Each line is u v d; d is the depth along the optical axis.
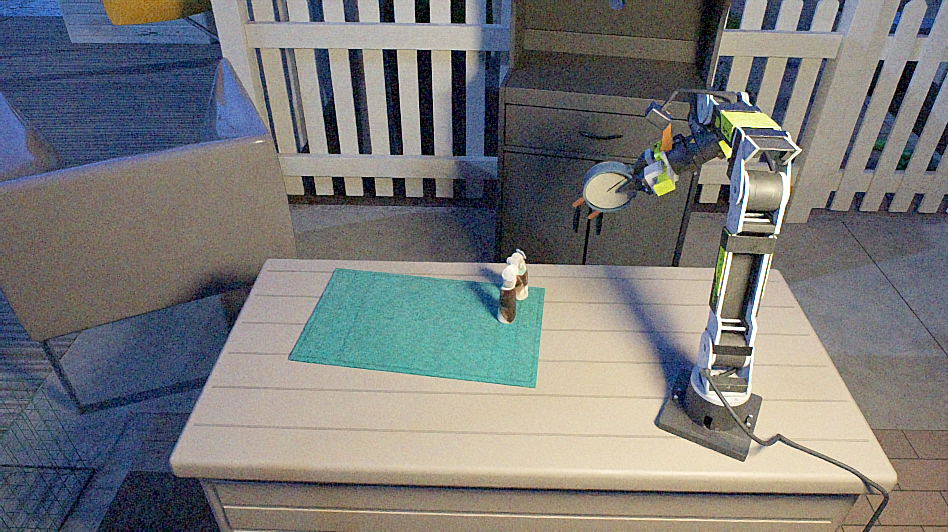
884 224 2.660
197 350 2.025
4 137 1.632
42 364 1.967
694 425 1.047
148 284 1.670
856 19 2.173
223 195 1.633
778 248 2.510
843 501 1.063
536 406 1.098
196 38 4.470
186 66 4.135
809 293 2.283
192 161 1.560
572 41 2.087
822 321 2.161
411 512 1.108
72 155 3.107
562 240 2.123
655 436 1.047
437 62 2.366
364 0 2.242
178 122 3.423
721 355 0.994
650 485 1.003
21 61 4.210
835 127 2.407
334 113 3.526
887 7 2.169
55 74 4.011
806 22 5.075
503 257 2.218
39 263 1.515
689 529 1.114
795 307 1.315
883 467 1.000
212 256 1.708
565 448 1.028
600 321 1.276
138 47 4.436
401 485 1.063
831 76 2.309
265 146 1.627
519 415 1.082
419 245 2.505
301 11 2.269
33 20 4.984
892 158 2.484
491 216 2.681
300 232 2.572
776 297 1.341
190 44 4.491
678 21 1.999
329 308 1.296
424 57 4.283
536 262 2.196
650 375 1.158
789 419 1.078
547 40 2.102
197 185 1.591
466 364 1.172
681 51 2.035
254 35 2.284
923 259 2.458
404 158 2.565
